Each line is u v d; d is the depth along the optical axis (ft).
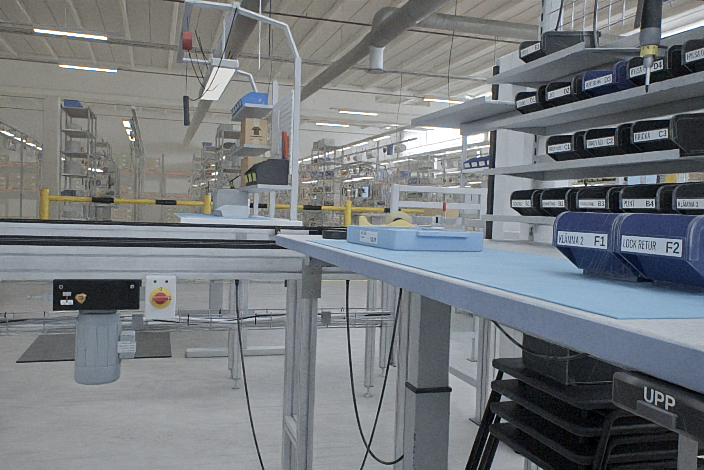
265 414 10.499
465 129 7.628
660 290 2.117
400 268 2.730
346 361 14.328
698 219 1.956
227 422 10.056
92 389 11.593
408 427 5.648
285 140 14.798
